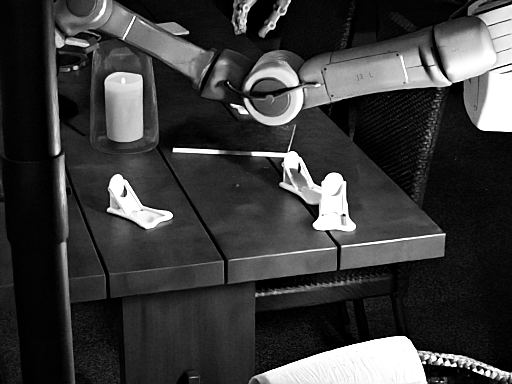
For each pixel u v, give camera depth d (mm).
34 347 1134
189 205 2243
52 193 1080
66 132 2590
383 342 1700
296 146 2516
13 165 1065
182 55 2031
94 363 3217
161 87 2864
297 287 2613
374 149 2827
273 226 2160
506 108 2044
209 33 3283
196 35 3265
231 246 2086
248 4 2493
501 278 3669
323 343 3318
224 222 2175
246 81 1993
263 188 2316
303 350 3284
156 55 2034
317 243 2098
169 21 3394
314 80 1980
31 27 1021
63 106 2669
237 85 2014
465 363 1739
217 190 2307
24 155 1062
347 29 3095
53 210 1086
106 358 3241
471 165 4501
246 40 3223
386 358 1682
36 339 1130
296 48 3364
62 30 1969
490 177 4396
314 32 3260
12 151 1065
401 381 1681
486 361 3227
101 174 2378
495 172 4440
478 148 4660
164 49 2032
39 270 1104
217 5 4952
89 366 3203
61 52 3088
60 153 1083
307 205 2246
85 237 2115
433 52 1903
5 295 1955
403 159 2665
